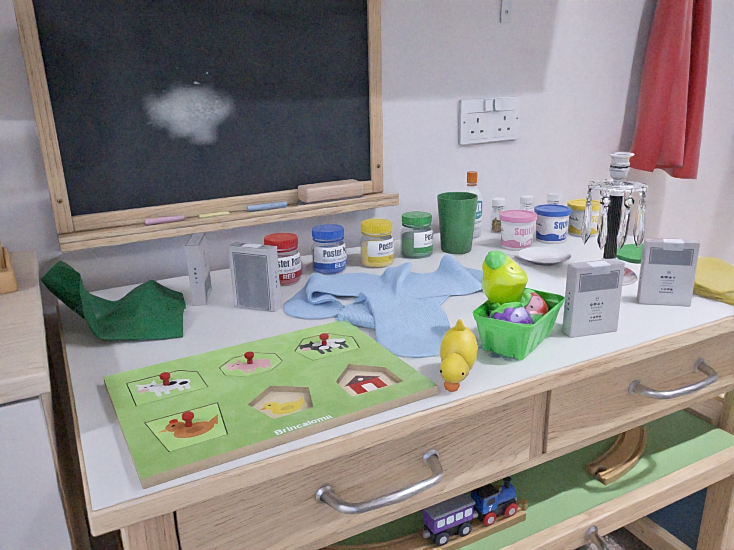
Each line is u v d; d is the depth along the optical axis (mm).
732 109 1615
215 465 560
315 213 1079
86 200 968
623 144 1473
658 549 1224
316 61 1072
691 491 909
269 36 1025
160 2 938
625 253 1089
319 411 623
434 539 780
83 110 932
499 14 1222
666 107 1359
